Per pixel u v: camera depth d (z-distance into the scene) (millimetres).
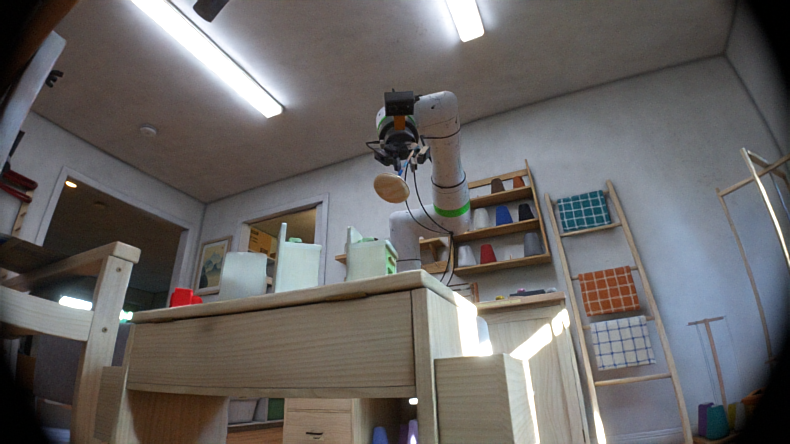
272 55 2299
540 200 2470
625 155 2334
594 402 1650
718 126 2124
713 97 2204
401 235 1257
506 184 2625
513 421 338
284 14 2035
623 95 2502
